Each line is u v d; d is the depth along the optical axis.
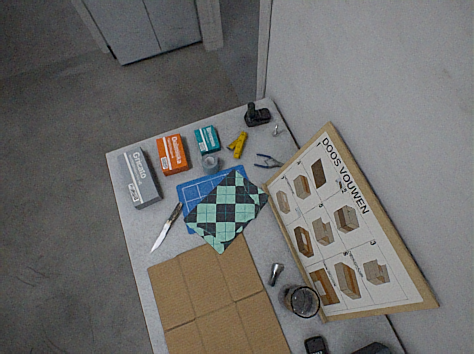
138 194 0.875
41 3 2.431
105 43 2.124
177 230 0.872
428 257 0.540
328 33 0.588
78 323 1.499
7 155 1.882
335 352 0.745
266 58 0.981
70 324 1.498
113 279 1.580
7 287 1.571
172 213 0.874
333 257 0.713
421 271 0.578
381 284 0.608
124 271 1.595
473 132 0.362
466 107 0.359
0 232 1.688
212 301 0.789
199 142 0.952
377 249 0.604
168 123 1.950
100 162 1.850
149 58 2.171
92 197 1.761
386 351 0.679
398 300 0.579
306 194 0.762
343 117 0.654
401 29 0.410
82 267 1.606
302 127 0.917
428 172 0.462
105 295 1.549
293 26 0.723
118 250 1.639
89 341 1.467
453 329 0.545
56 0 2.440
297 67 0.789
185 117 1.966
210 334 0.759
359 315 0.670
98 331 1.483
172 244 0.857
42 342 1.467
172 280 0.812
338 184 0.667
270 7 0.797
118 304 1.531
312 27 0.639
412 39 0.399
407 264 0.553
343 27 0.534
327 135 0.673
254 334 0.757
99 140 1.911
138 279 0.821
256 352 0.742
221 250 0.839
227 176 0.927
